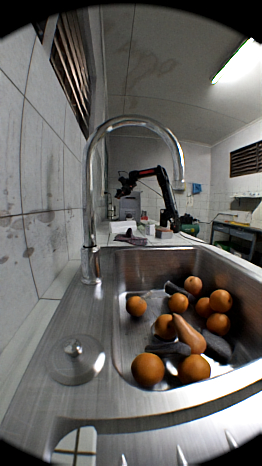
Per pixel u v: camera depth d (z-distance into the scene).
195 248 0.551
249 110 1.382
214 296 0.354
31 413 0.066
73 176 0.457
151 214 3.214
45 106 0.210
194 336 0.273
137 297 0.431
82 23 0.322
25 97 0.147
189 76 1.086
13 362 0.109
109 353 0.138
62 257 0.370
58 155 0.314
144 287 0.573
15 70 0.108
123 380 0.107
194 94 1.370
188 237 0.754
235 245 2.282
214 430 0.058
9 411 0.061
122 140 2.752
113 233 0.841
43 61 0.156
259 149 1.679
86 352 0.131
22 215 0.193
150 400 0.087
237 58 0.696
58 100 0.258
